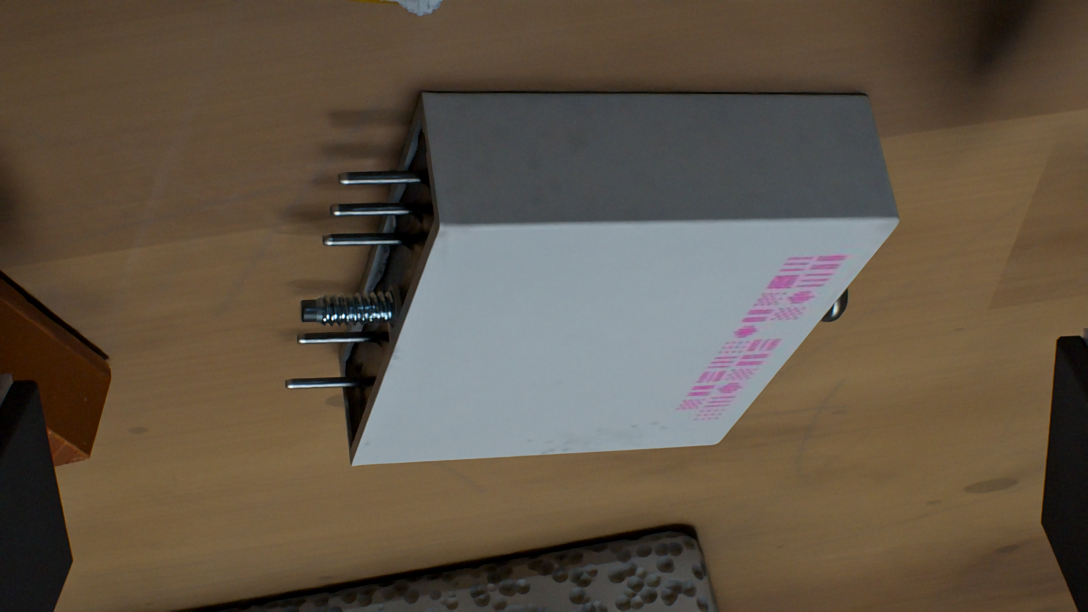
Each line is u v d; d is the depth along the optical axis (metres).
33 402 0.135
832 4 0.138
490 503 0.230
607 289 0.149
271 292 0.168
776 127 0.147
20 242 0.153
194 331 0.174
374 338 0.167
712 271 0.149
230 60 0.133
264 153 0.146
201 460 0.204
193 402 0.189
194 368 0.181
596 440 0.181
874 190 0.146
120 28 0.128
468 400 0.167
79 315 0.167
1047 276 0.190
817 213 0.144
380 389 0.162
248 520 0.224
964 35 0.144
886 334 0.198
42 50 0.129
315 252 0.163
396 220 0.156
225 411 0.192
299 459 0.208
